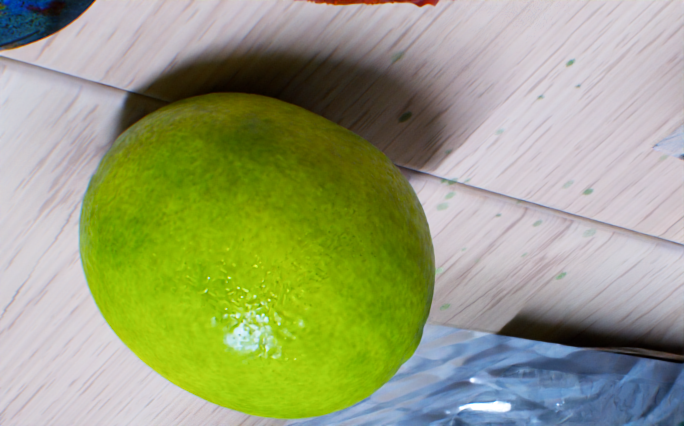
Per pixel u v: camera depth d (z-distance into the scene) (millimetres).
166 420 512
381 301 354
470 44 394
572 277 499
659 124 442
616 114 433
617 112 433
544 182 452
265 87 389
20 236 414
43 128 382
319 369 354
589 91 422
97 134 388
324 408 367
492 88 411
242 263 344
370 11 376
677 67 423
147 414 506
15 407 483
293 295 346
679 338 551
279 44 378
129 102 383
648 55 415
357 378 361
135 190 354
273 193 347
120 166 359
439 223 456
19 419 490
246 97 368
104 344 466
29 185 398
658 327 541
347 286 349
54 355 465
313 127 362
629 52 412
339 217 350
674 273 513
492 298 498
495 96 414
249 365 351
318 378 356
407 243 360
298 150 353
